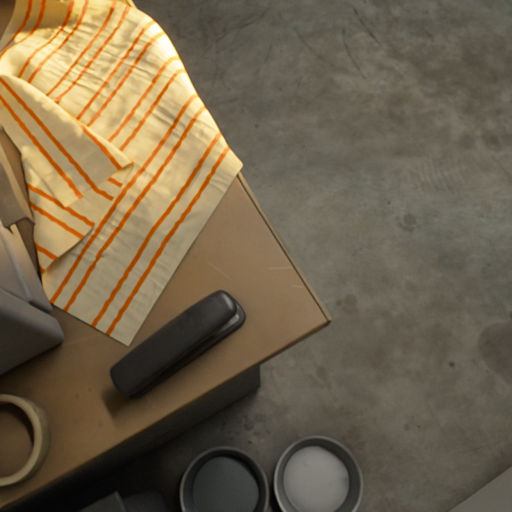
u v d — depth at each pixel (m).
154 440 0.995
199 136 0.606
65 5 0.631
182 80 0.636
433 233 1.356
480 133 1.453
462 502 1.093
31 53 0.637
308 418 1.209
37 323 0.459
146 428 0.507
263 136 1.462
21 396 0.514
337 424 1.204
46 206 0.566
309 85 1.515
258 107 1.493
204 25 1.595
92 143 0.588
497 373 1.236
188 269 0.555
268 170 1.426
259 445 1.192
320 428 1.202
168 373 0.511
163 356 0.471
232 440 1.196
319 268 1.330
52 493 0.891
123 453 0.903
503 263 1.326
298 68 1.535
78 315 0.539
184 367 0.521
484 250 1.339
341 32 1.578
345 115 1.479
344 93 1.504
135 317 0.537
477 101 1.489
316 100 1.497
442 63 1.535
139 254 0.557
